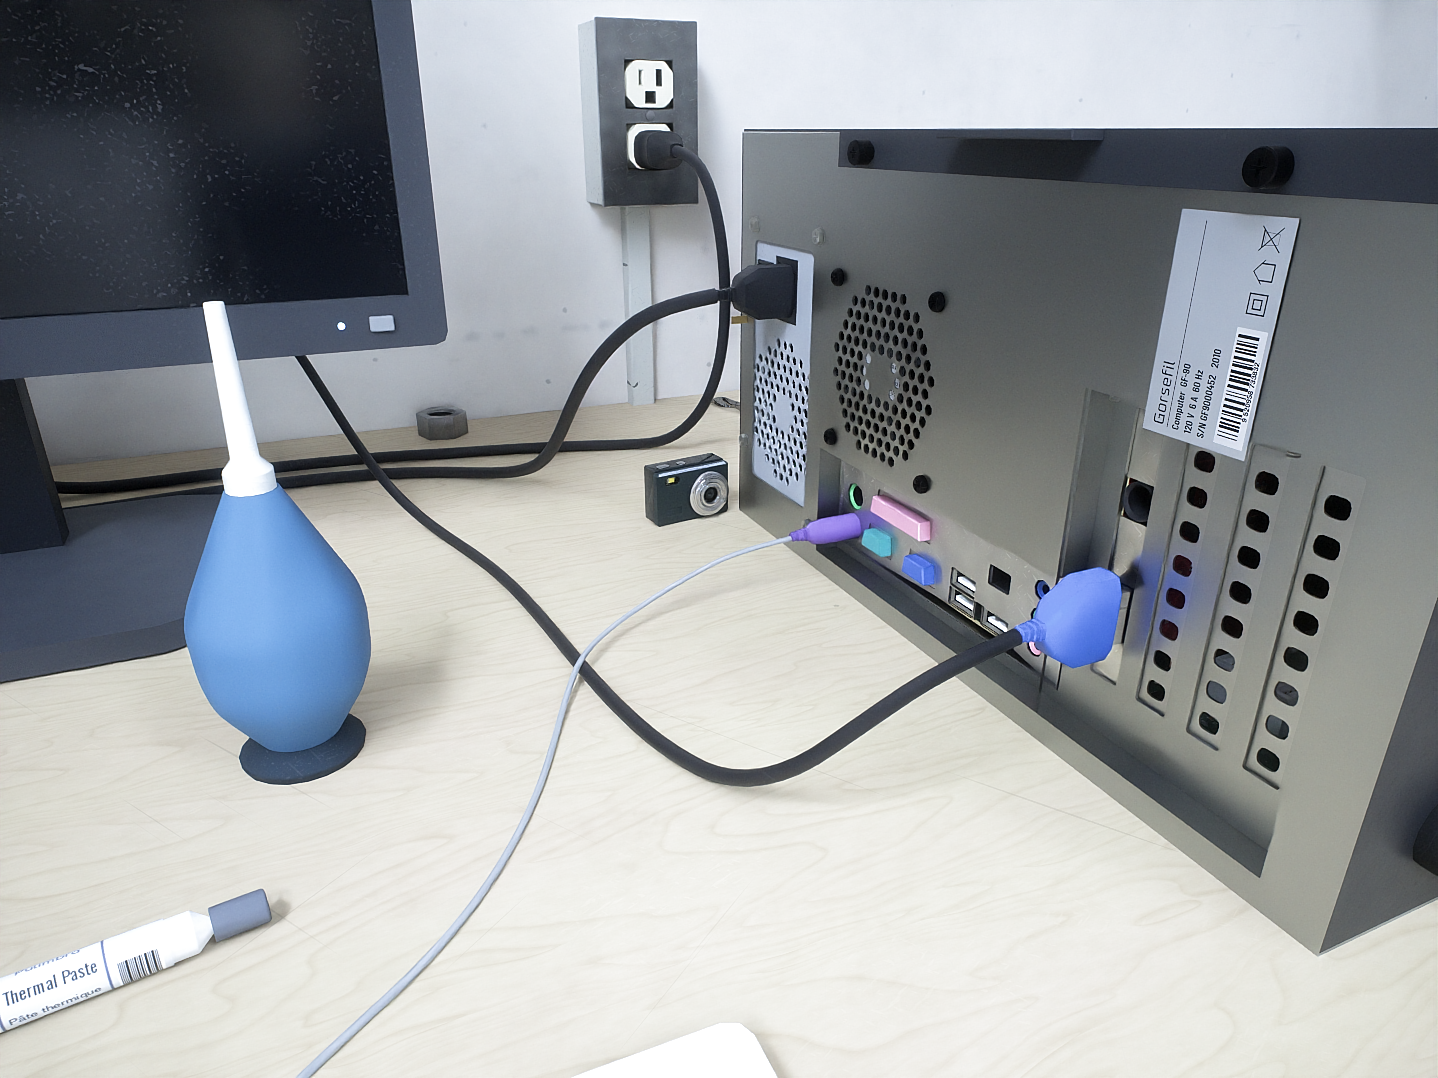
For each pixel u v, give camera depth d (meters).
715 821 0.305
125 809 0.309
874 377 0.404
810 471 0.469
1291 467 0.252
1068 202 0.291
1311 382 0.231
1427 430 0.209
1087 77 0.844
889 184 0.372
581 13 0.658
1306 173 0.222
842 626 0.425
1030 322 0.314
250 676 0.296
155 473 0.612
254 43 0.398
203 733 0.348
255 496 0.294
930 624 0.405
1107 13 0.829
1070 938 0.261
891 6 0.747
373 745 0.342
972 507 0.358
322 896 0.274
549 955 0.255
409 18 0.414
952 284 0.347
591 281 0.729
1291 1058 0.227
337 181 0.429
